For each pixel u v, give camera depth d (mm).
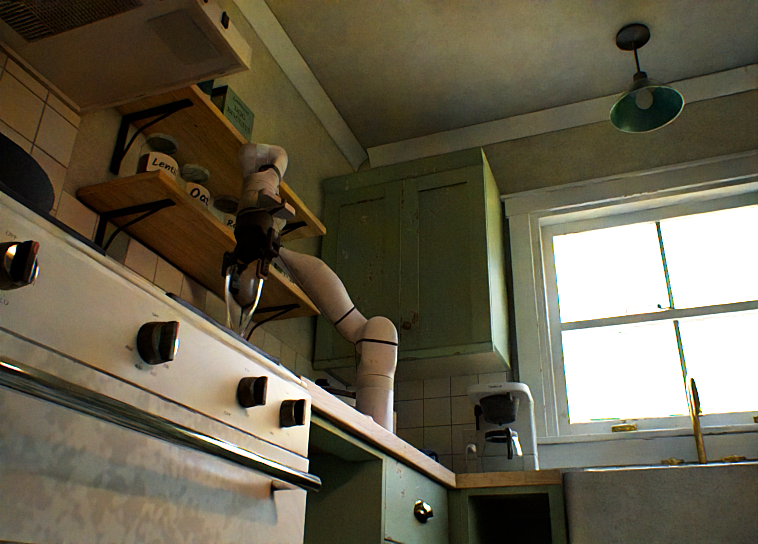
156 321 723
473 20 2530
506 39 2611
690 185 2638
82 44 1405
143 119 1749
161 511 701
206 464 782
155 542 686
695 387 2091
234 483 829
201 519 760
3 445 540
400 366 2573
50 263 615
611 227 2776
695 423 2217
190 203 1570
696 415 2053
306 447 1024
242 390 866
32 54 1433
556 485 1780
